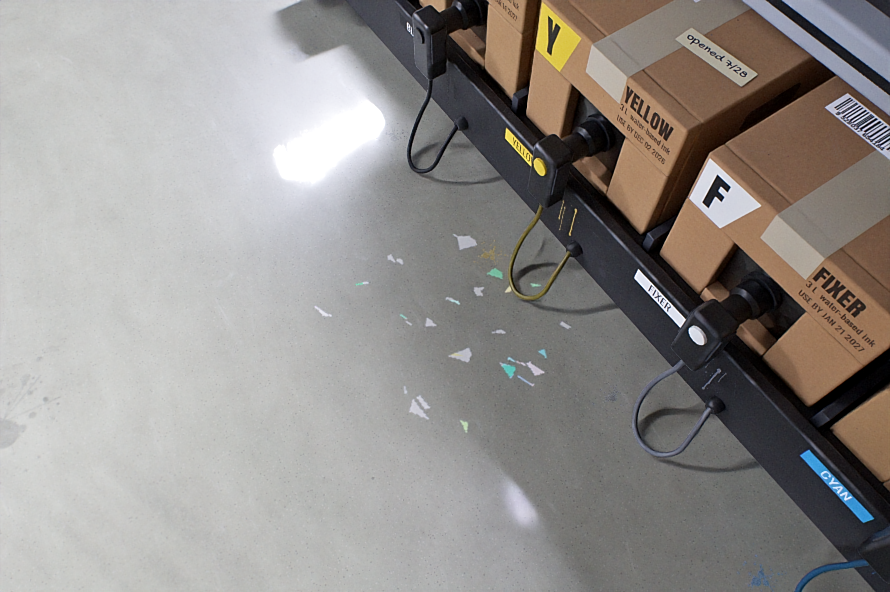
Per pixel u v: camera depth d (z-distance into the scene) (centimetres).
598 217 74.7
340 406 79.5
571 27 66.6
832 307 56.7
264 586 71.1
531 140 79.4
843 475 62.3
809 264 56.4
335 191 92.9
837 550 72.4
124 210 91.7
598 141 72.1
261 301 85.6
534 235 89.7
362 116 98.7
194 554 72.5
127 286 86.6
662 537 73.0
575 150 71.8
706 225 64.7
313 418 78.9
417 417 78.9
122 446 77.6
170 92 100.8
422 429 78.2
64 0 109.2
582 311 84.8
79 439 78.0
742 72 63.4
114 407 79.6
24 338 83.6
